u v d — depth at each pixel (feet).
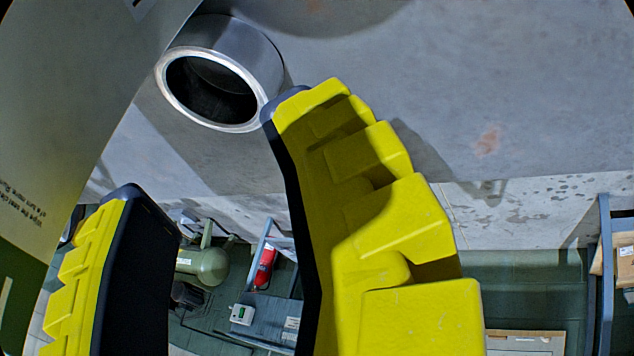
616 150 0.429
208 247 9.902
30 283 0.215
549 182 4.915
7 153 0.191
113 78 0.280
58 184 0.240
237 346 9.553
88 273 0.214
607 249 4.293
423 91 0.462
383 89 0.478
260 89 0.433
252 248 11.231
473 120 0.480
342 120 0.207
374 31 0.400
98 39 0.255
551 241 6.440
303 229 0.170
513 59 0.374
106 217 0.256
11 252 0.199
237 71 0.413
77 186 0.259
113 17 0.265
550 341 5.759
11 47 0.177
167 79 0.466
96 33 0.251
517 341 6.127
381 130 0.186
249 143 0.685
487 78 0.411
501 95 0.426
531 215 5.835
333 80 0.247
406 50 0.412
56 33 0.214
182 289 9.392
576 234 5.955
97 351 0.168
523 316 6.378
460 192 5.823
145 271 0.250
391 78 0.457
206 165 0.814
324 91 0.240
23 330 0.204
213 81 0.550
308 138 0.212
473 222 6.588
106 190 1.209
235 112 0.532
